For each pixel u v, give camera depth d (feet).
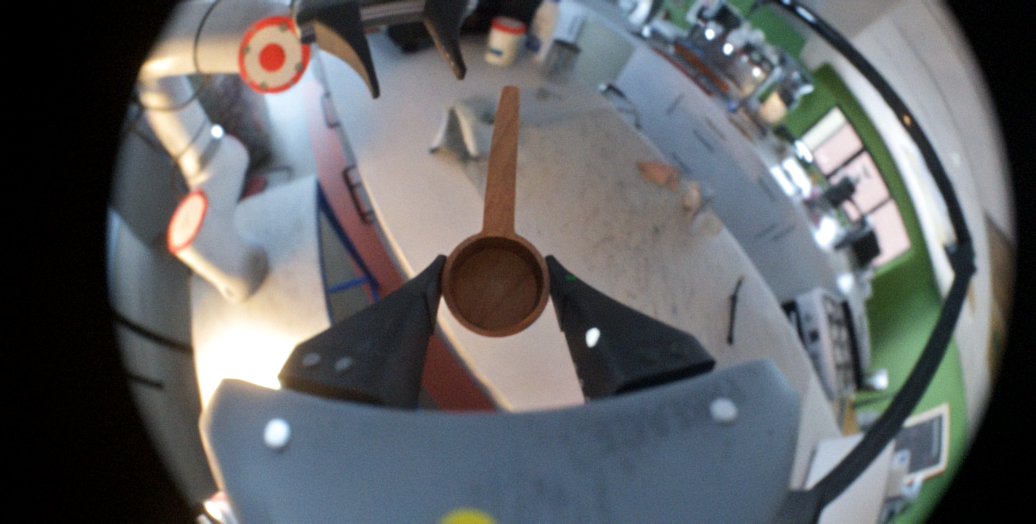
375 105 1.620
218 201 0.641
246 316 0.897
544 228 1.677
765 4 1.214
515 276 0.460
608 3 8.269
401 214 1.357
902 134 4.071
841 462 0.485
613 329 0.246
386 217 1.311
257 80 0.329
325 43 0.325
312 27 0.294
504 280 0.453
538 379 1.247
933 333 0.368
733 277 2.260
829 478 0.475
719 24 1.693
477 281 0.440
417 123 1.692
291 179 3.538
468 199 1.573
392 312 0.230
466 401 3.385
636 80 6.193
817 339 2.989
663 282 1.858
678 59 6.534
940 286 4.502
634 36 5.810
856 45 3.434
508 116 0.494
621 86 6.586
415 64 2.011
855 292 5.292
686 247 2.150
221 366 0.640
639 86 6.235
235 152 0.770
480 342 1.229
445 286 0.364
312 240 1.337
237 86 1.722
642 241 1.964
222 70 0.216
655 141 6.787
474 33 2.300
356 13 0.318
